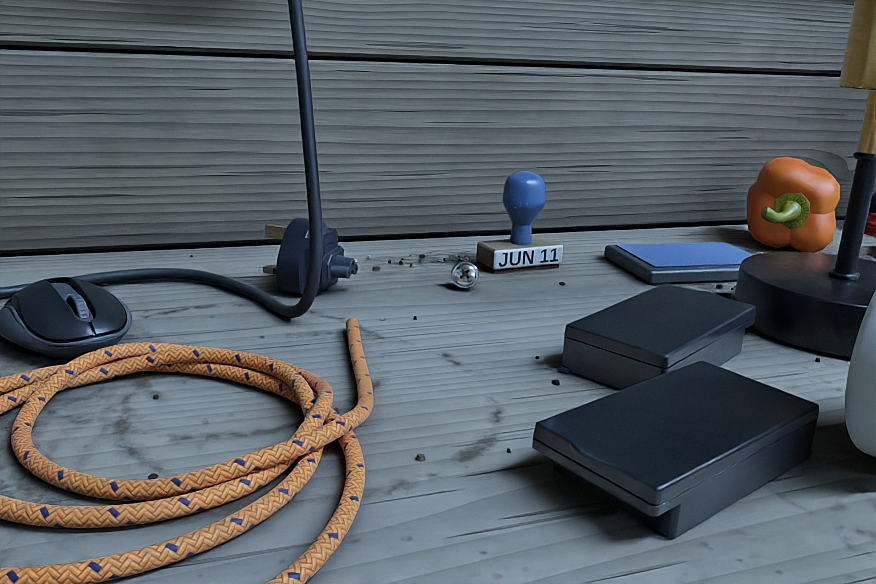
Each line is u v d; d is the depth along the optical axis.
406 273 0.554
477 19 0.614
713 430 0.291
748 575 0.251
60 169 0.549
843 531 0.276
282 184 0.604
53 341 0.371
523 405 0.361
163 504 0.261
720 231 0.725
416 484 0.294
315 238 0.425
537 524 0.273
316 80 0.588
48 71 0.528
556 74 0.650
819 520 0.282
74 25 0.525
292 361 0.398
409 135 0.625
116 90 0.545
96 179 0.559
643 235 0.697
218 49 0.560
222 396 0.357
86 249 0.574
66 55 0.529
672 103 0.695
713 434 0.288
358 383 0.361
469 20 0.612
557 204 0.689
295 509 0.275
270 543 0.256
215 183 0.587
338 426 0.303
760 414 0.305
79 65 0.533
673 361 0.365
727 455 0.275
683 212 0.736
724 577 0.249
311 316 0.462
